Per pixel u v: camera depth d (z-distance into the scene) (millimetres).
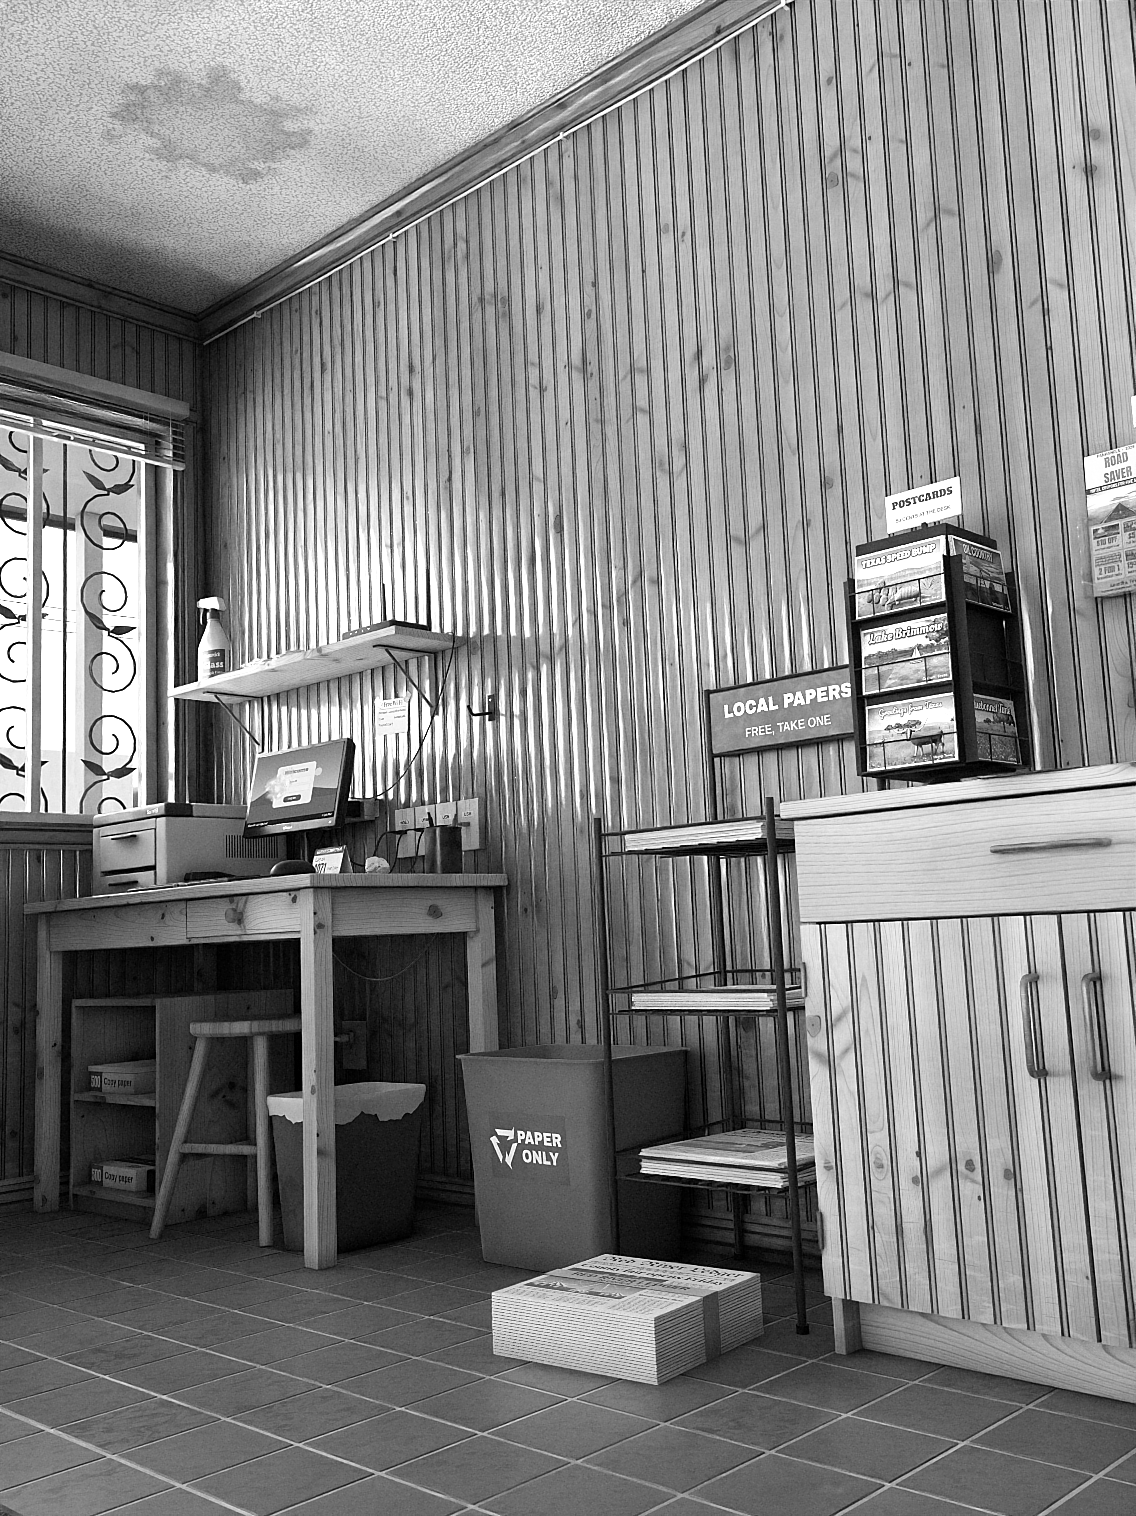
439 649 3335
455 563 3345
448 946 3269
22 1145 3531
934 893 1932
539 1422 1780
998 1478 1547
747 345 2782
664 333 2936
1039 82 2391
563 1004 3004
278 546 3859
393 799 3444
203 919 3041
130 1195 3281
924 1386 1858
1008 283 2403
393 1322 2279
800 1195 2564
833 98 2681
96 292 3939
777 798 2658
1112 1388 1785
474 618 3285
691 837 2364
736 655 2749
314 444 3776
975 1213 1861
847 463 2601
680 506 2873
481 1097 2684
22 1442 1804
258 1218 3219
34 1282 2692
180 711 3984
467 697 3283
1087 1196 1768
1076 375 2310
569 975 2997
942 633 2094
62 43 2910
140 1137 3592
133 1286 2621
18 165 3343
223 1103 3324
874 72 2621
